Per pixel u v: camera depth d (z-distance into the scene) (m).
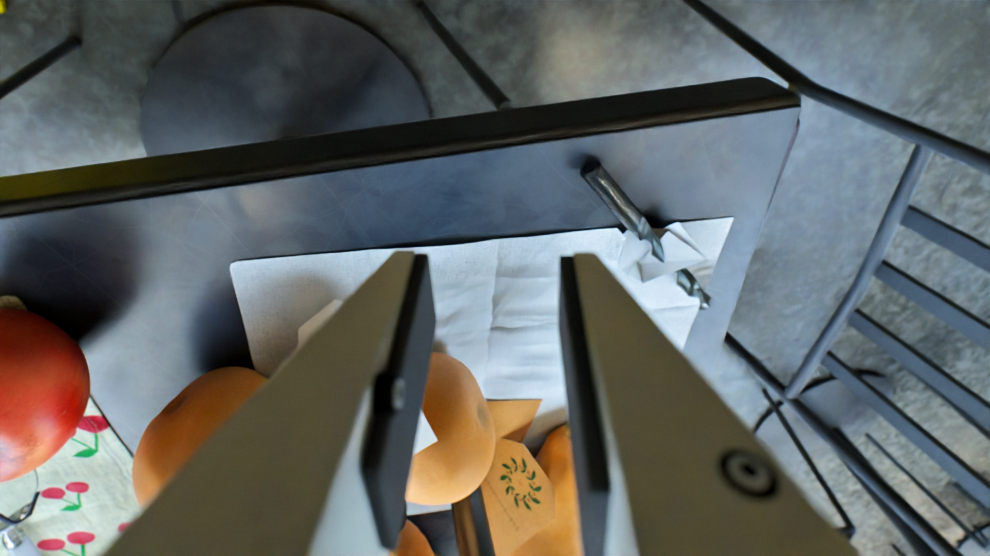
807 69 1.128
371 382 0.052
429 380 0.239
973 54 1.179
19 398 0.187
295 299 0.244
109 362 0.248
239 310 0.244
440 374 0.243
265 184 0.211
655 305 0.288
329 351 0.056
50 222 0.205
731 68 1.097
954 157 0.485
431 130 0.230
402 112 1.006
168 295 0.232
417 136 0.226
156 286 0.229
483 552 0.259
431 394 0.233
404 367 0.058
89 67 0.892
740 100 0.234
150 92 0.915
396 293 0.065
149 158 0.225
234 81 0.914
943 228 0.518
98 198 0.205
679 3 1.002
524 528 0.315
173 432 0.214
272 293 0.240
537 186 0.234
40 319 0.215
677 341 0.308
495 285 0.260
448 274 0.250
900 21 1.103
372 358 0.054
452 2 0.933
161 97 0.920
